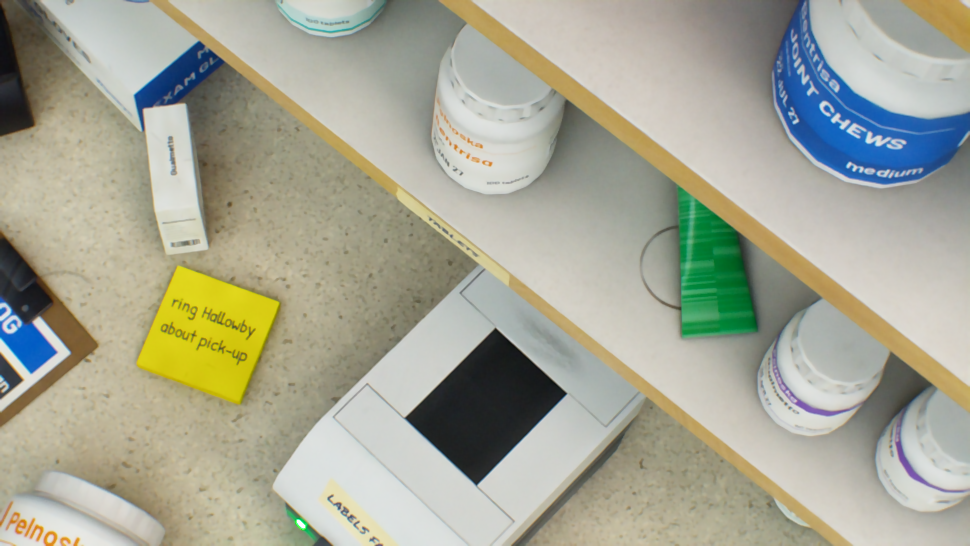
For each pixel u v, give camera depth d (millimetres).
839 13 675
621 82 750
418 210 997
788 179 741
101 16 1343
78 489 1197
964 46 551
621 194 994
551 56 752
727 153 743
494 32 767
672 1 763
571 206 990
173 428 1314
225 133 1389
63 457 1302
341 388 1332
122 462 1304
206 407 1321
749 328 971
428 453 1177
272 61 1006
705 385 962
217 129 1390
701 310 969
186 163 1288
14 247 1350
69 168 1372
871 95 674
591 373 1201
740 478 1329
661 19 760
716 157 742
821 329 891
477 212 985
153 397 1320
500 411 1190
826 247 733
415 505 1166
